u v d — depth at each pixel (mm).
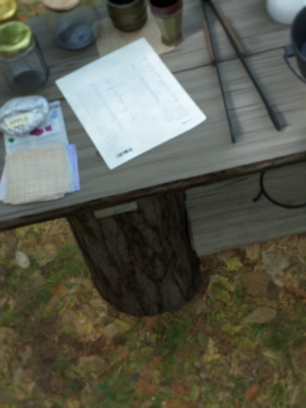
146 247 1794
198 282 2111
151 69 1551
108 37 1620
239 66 1520
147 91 1517
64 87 1559
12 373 2063
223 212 1863
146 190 1393
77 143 1471
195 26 1602
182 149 1424
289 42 1536
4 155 1481
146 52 1577
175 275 1958
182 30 1602
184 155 1415
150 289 1976
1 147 1494
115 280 1950
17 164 1443
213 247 1817
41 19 1688
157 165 1412
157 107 1489
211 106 1472
